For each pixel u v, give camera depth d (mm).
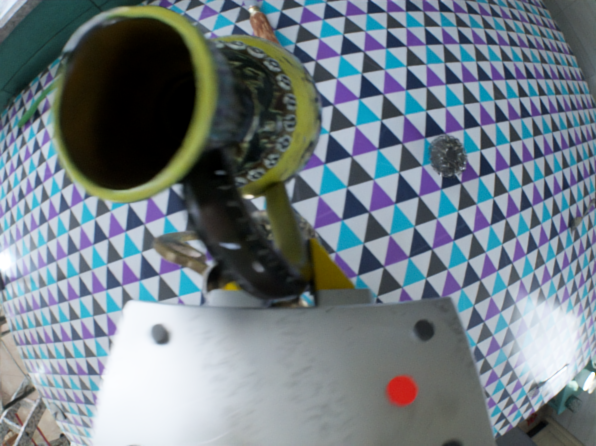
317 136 182
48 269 423
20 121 398
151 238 414
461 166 368
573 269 395
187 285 415
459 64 389
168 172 51
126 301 419
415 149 398
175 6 397
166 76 84
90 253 418
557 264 396
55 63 407
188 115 229
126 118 77
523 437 792
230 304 88
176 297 416
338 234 406
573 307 398
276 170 154
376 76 395
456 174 385
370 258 406
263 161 138
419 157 398
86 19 427
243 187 154
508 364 407
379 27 390
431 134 396
